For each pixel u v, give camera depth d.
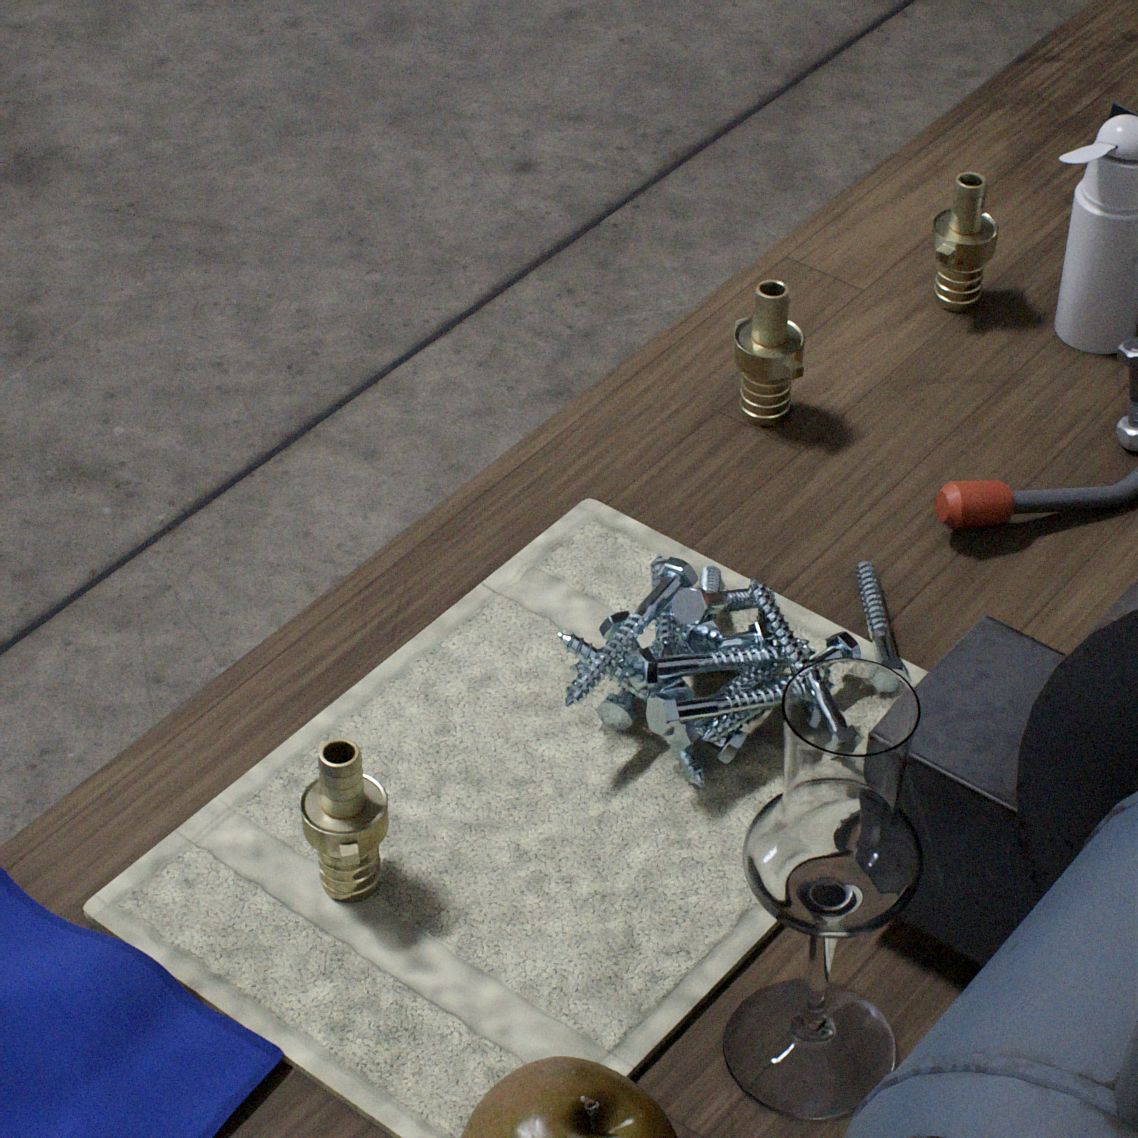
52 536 2.361
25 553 2.342
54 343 2.593
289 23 3.098
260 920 0.816
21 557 2.338
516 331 2.603
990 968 0.603
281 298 2.650
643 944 0.808
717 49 3.044
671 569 0.880
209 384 2.537
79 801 0.861
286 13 3.118
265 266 2.695
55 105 2.955
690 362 1.049
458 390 2.527
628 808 0.853
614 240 2.729
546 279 2.673
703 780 0.857
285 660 0.914
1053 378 1.041
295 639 0.923
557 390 2.527
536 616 0.926
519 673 0.903
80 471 2.434
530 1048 0.776
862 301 1.082
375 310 2.632
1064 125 1.194
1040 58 1.242
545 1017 0.785
